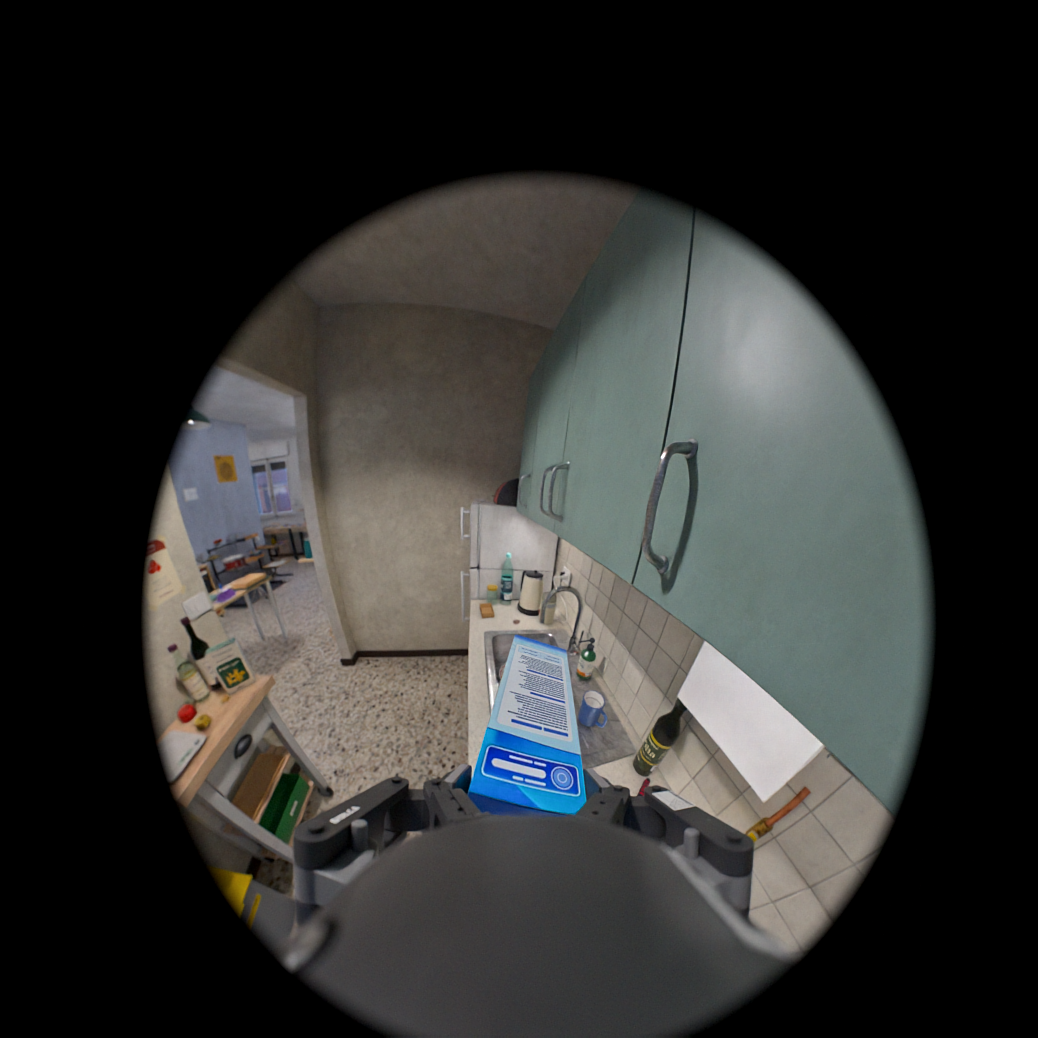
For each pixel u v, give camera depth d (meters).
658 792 0.085
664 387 0.213
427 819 0.080
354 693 1.636
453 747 1.463
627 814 0.084
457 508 1.708
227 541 2.057
